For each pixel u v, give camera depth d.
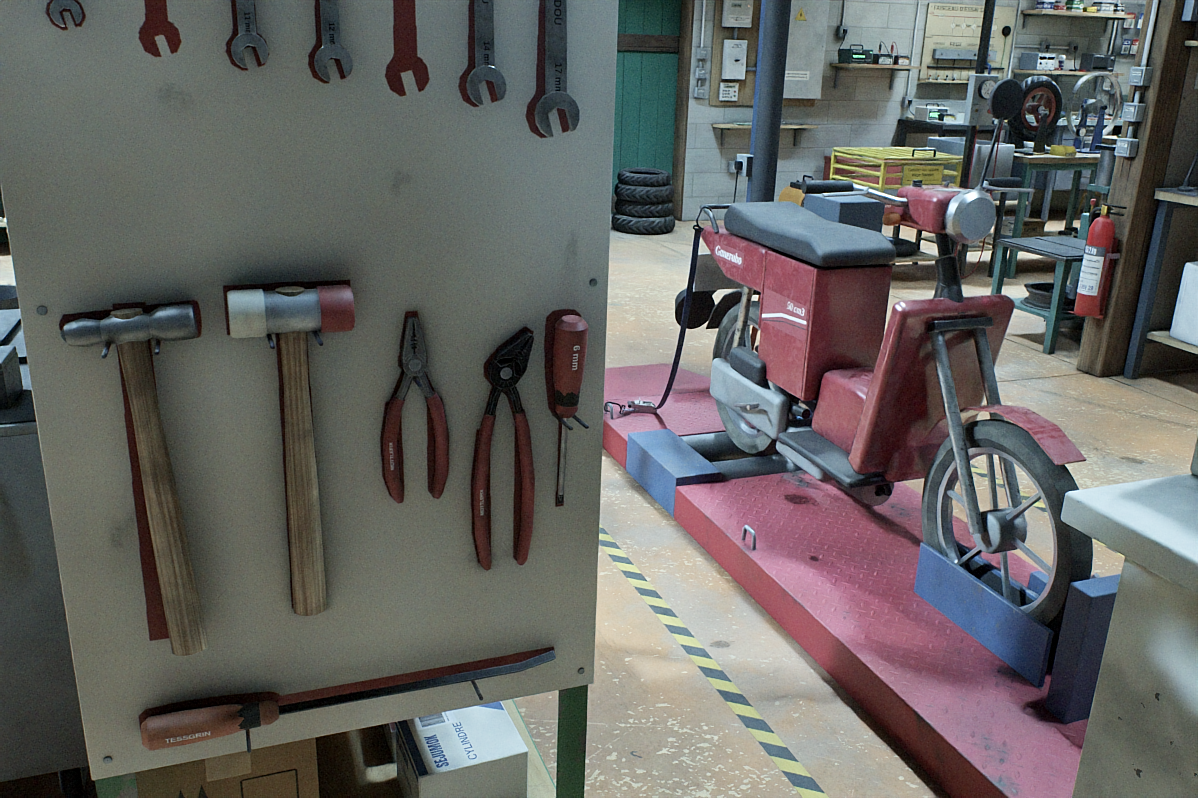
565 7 0.881
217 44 0.807
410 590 1.018
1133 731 1.262
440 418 0.957
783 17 3.998
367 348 0.926
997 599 2.354
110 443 0.873
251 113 0.831
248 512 0.935
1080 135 7.012
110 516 0.893
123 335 0.826
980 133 9.462
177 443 0.893
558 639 1.100
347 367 0.925
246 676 0.985
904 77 9.065
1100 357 4.831
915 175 6.403
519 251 0.948
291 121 0.844
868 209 3.837
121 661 0.937
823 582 2.675
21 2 0.753
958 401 2.612
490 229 0.932
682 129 8.532
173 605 0.899
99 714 0.945
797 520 3.021
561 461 1.022
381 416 0.951
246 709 0.973
